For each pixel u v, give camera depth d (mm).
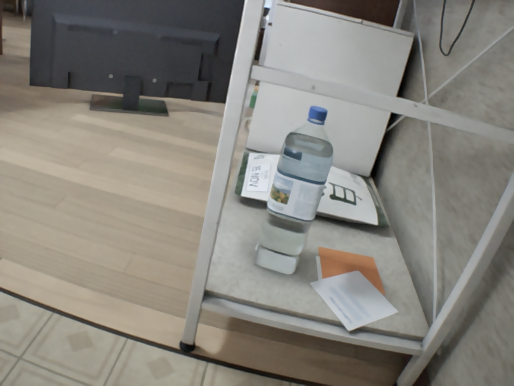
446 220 711
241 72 473
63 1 1556
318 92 469
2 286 700
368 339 590
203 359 650
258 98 1159
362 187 982
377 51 1051
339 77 1096
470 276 515
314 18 1052
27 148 1252
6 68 2077
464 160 694
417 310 654
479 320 517
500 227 481
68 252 839
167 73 1774
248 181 937
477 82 699
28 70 2111
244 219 850
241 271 687
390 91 1082
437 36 950
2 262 759
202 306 618
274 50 1102
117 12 1633
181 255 912
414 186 912
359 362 692
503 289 484
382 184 1161
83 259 829
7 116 1463
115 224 973
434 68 935
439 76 895
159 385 585
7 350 575
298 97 1137
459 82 779
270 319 605
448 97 822
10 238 834
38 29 1576
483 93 669
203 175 1319
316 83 466
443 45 901
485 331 494
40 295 705
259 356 677
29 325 635
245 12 447
